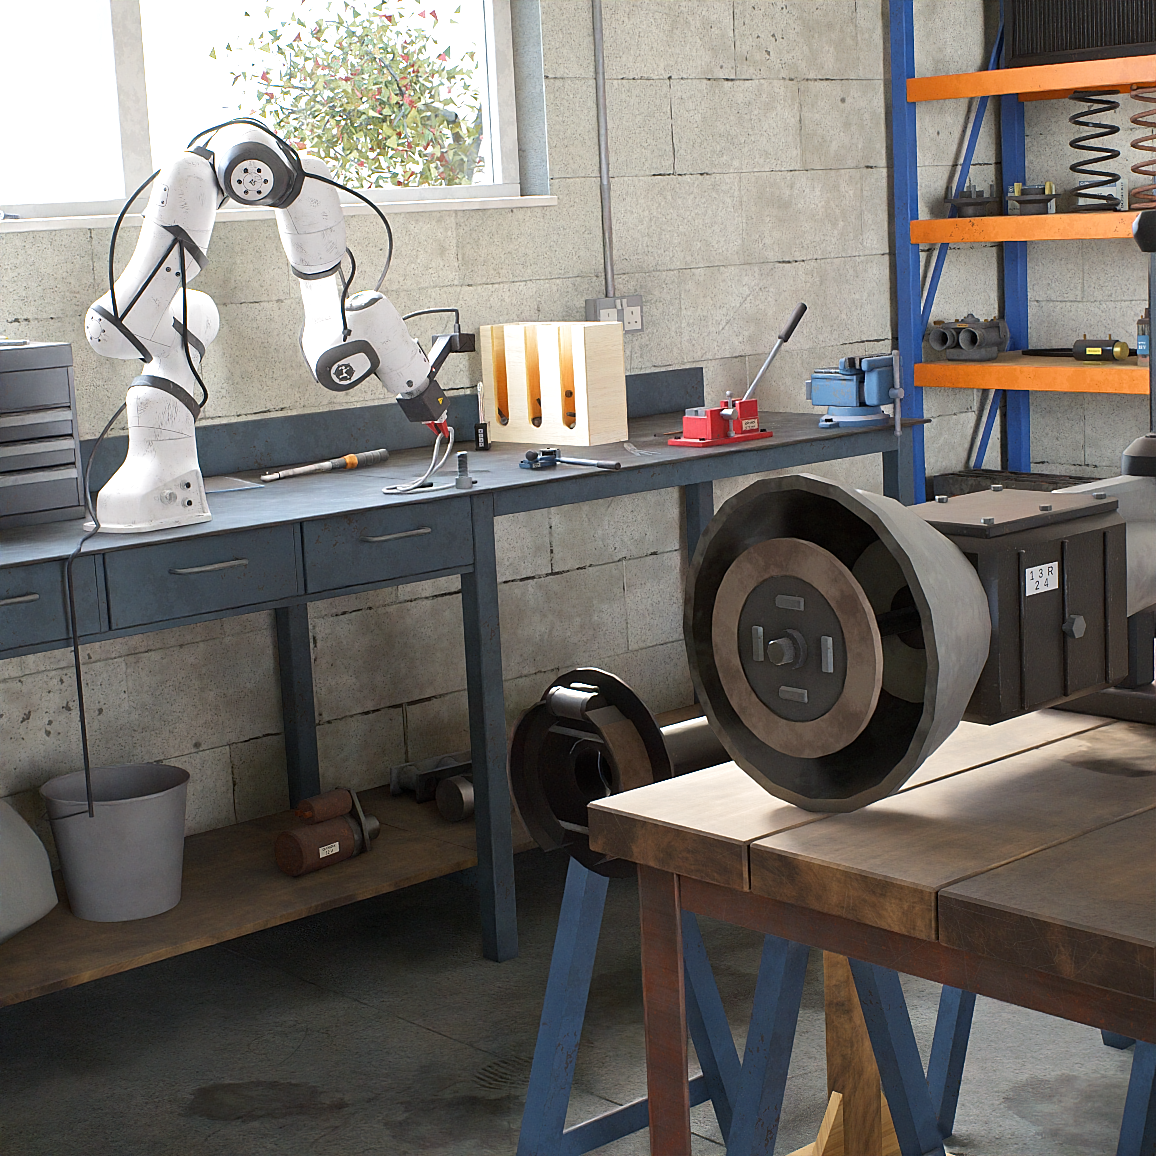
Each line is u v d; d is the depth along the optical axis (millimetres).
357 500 3854
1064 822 1826
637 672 5268
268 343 4477
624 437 4626
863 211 5663
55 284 4143
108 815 3746
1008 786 1946
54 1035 3834
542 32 4888
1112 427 5884
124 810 3750
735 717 1973
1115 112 5729
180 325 3646
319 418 4520
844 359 4661
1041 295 5991
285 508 3795
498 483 3996
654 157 5152
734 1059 2906
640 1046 3654
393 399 4703
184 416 3668
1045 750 2064
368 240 4621
